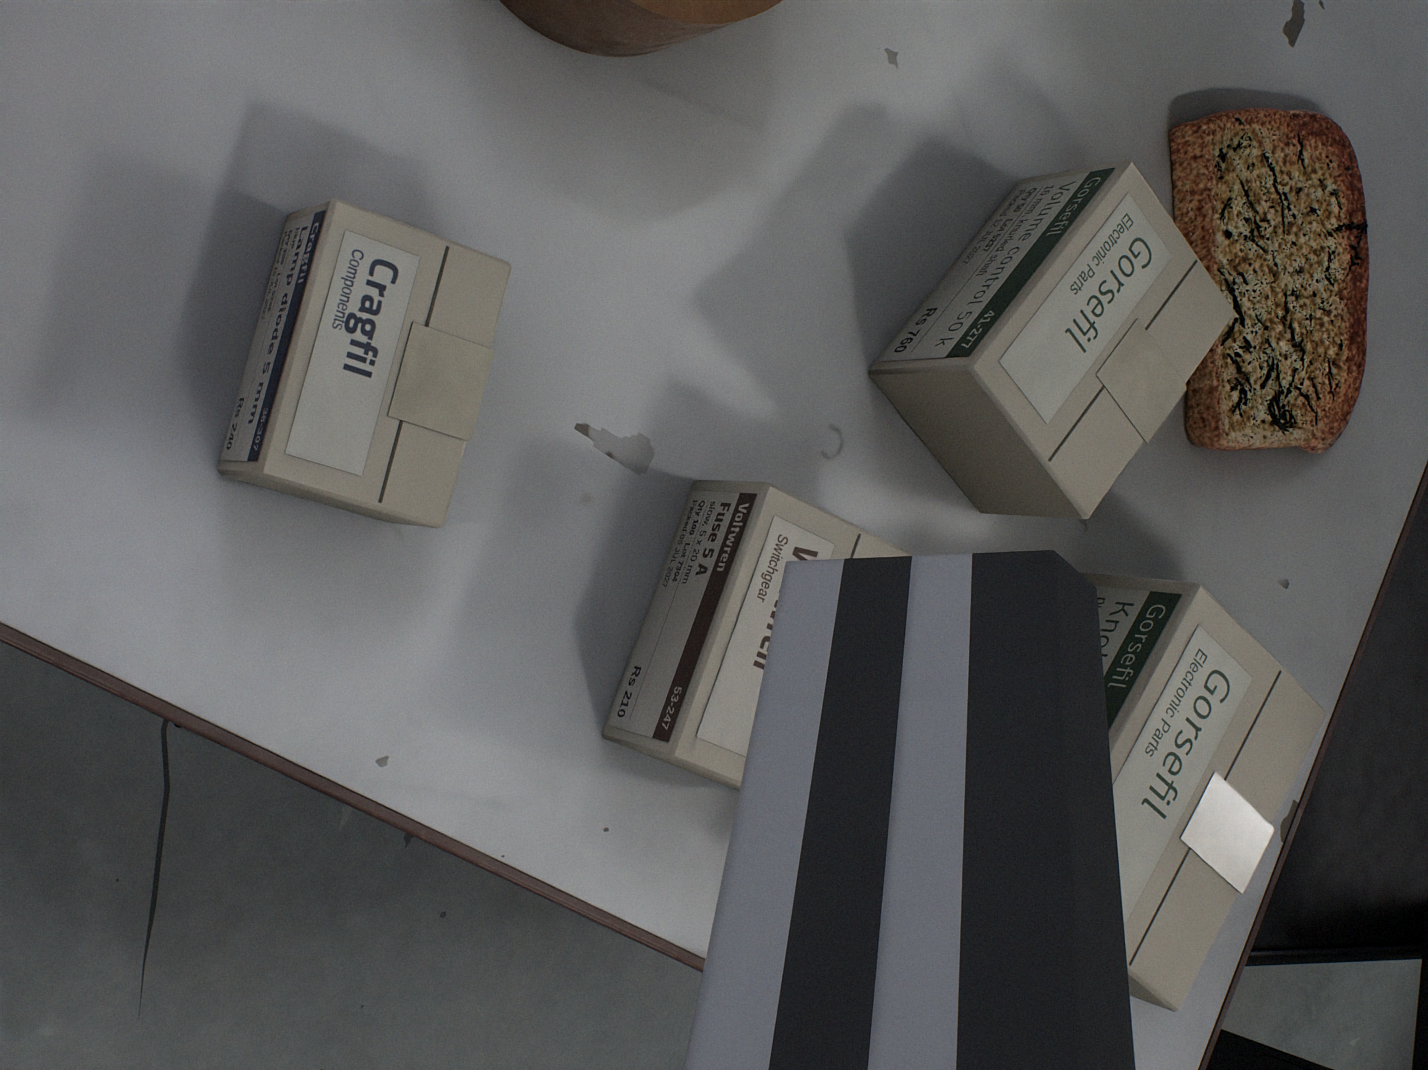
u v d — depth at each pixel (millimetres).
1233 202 624
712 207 532
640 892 528
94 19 441
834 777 77
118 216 446
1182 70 627
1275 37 649
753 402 542
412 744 490
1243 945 657
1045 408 534
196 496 458
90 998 1197
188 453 457
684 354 529
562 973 1375
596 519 516
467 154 492
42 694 1175
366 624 482
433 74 487
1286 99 653
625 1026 1405
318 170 471
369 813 485
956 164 578
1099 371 544
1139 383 553
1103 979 66
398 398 447
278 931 1261
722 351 536
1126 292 549
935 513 578
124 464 449
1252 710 569
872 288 563
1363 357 662
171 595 456
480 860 501
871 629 86
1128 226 548
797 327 549
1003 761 76
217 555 461
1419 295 694
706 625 494
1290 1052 1791
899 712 80
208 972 1237
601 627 518
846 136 556
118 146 445
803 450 552
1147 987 551
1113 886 71
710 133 531
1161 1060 638
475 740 499
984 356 522
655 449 525
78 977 1193
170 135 452
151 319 451
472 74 492
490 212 496
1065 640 84
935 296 568
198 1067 1235
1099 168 557
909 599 88
